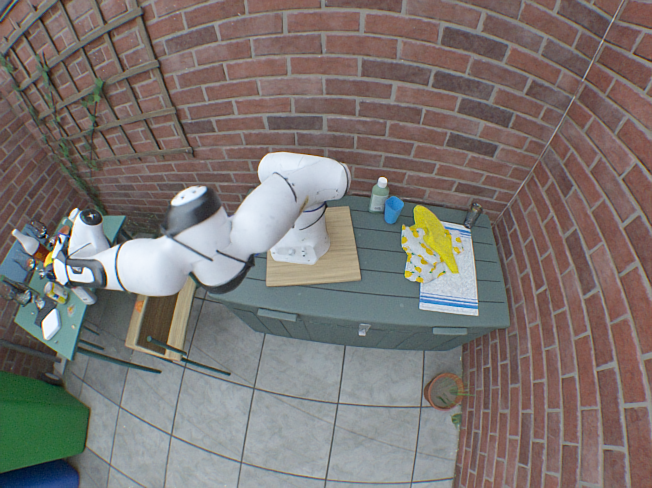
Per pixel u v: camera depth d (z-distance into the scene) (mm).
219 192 1221
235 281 452
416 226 955
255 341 1317
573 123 504
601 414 284
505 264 974
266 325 1119
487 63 513
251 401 1128
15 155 709
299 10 488
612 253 378
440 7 416
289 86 711
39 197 970
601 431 261
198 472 856
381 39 540
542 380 565
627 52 220
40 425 516
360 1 449
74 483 567
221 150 976
